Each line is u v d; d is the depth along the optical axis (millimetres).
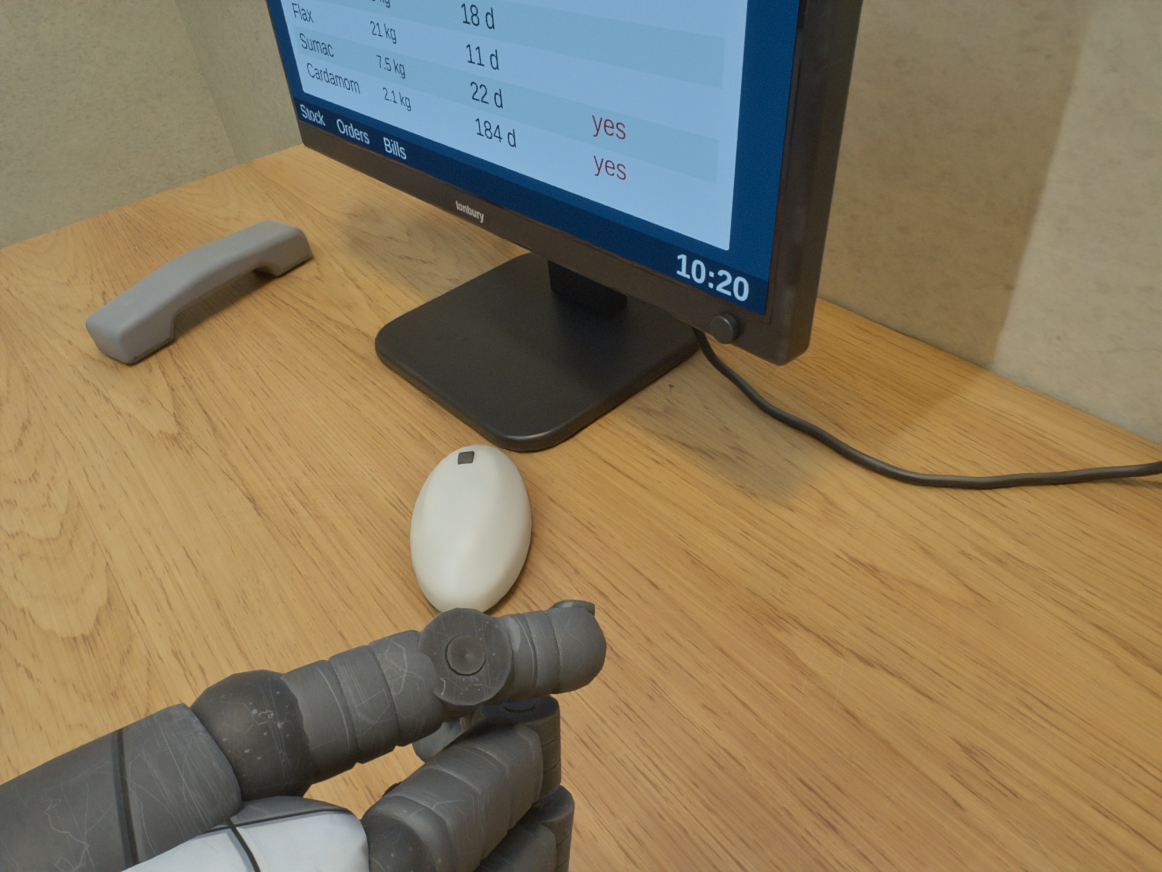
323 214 745
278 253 647
